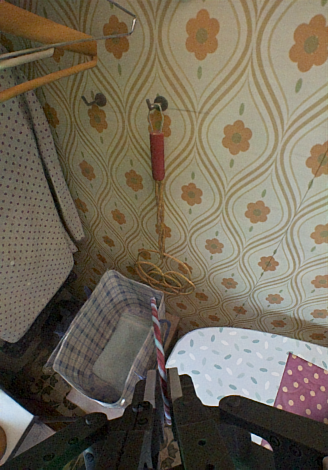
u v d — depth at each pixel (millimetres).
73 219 620
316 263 421
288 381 442
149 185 470
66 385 1191
